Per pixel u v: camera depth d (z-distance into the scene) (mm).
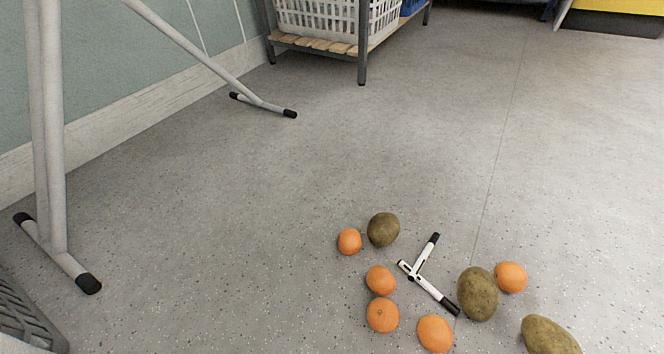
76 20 712
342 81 1159
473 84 1103
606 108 949
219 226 647
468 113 954
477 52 1332
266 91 1118
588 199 669
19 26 633
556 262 556
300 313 503
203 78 1075
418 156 802
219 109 1029
